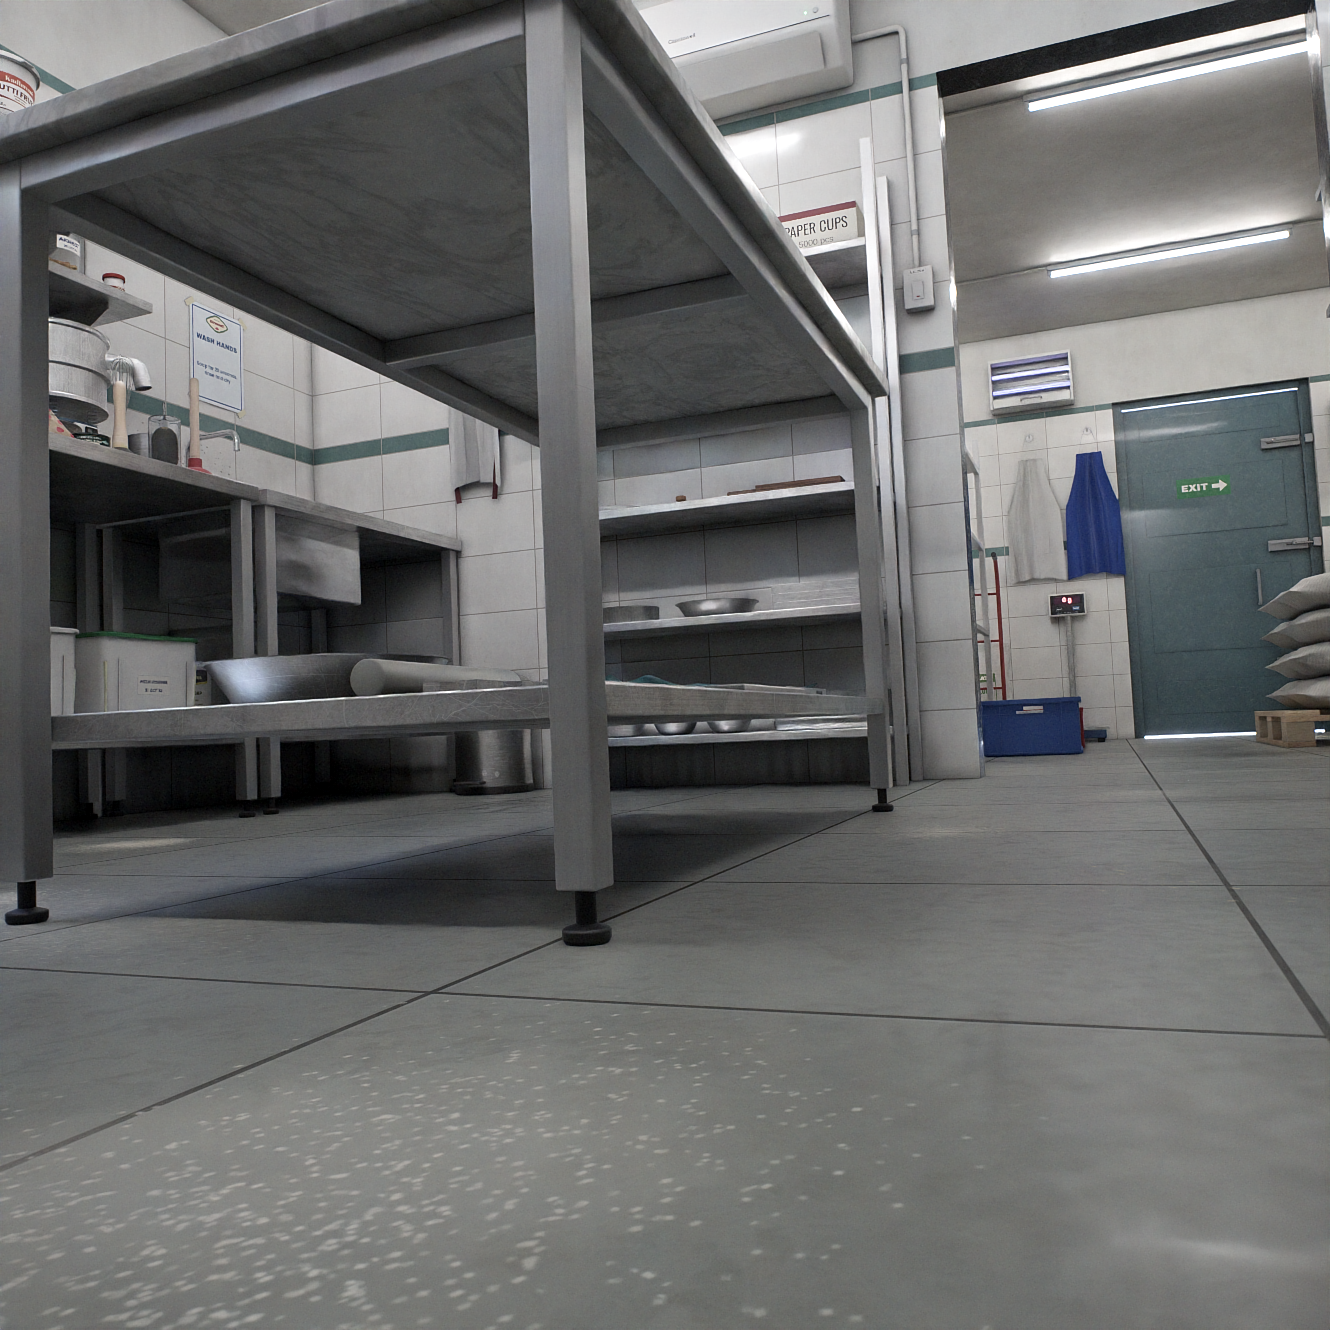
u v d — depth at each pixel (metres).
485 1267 0.370
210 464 3.634
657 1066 0.587
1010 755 4.825
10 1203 0.437
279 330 3.988
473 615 3.843
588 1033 0.657
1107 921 0.935
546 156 0.971
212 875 1.568
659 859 1.536
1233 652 6.762
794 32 3.280
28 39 3.076
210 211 1.361
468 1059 0.614
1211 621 6.810
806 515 3.427
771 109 3.521
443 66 1.025
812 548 3.416
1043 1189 0.412
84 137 1.179
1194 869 1.211
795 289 1.691
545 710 0.993
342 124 1.183
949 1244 0.372
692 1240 0.384
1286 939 0.829
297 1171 0.461
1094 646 6.989
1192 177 5.159
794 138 3.489
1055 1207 0.396
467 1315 0.339
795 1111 0.509
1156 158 4.968
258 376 3.872
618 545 3.654
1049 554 7.075
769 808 2.401
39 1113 0.548
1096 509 6.989
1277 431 6.721
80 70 3.236
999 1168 0.433
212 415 3.656
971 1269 0.354
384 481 4.001
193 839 2.220
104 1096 0.572
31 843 1.178
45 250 1.238
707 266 1.593
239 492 2.874
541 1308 0.342
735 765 3.478
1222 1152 0.438
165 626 3.417
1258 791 2.259
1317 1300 0.324
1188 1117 0.477
